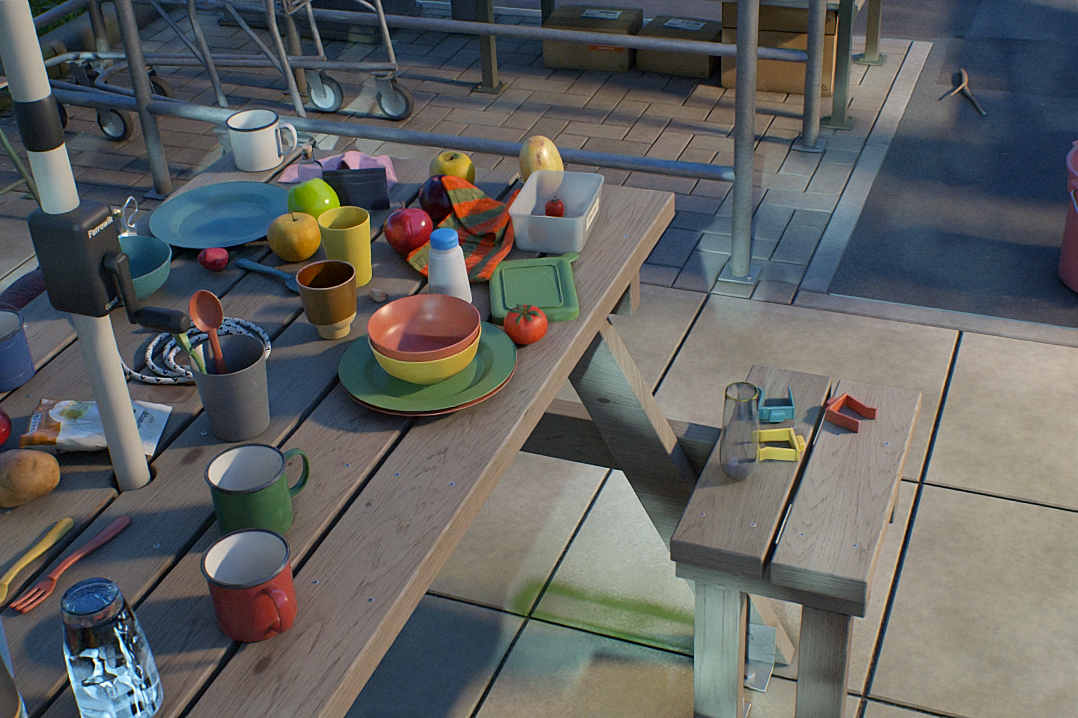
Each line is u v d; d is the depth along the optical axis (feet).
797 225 12.130
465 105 14.760
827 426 7.144
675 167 11.097
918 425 9.590
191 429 5.701
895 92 14.444
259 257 6.931
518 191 6.967
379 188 7.218
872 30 14.979
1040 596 8.125
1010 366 10.130
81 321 4.999
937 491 8.976
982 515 8.755
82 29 16.508
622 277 6.643
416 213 6.738
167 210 7.296
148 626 4.735
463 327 5.945
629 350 10.577
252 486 5.240
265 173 7.745
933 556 8.461
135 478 5.392
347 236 6.429
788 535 6.449
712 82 14.934
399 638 8.115
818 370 10.219
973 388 9.921
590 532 8.819
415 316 6.004
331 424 5.678
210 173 7.784
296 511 5.216
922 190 12.545
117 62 16.421
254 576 4.831
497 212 7.075
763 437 7.040
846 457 6.919
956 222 12.005
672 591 8.324
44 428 5.543
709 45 13.271
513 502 9.117
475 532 8.882
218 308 5.581
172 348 6.240
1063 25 15.791
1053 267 11.278
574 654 7.930
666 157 13.418
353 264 6.527
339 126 12.114
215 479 5.100
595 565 8.555
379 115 14.661
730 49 13.200
